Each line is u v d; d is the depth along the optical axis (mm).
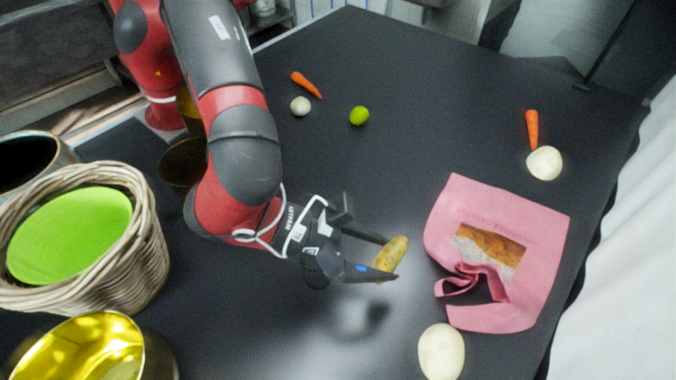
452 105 1123
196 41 383
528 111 1054
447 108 1113
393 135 1032
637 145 1836
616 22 3321
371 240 622
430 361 592
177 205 874
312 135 1041
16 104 2304
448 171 931
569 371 535
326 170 944
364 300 701
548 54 2957
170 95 992
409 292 710
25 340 664
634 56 2905
